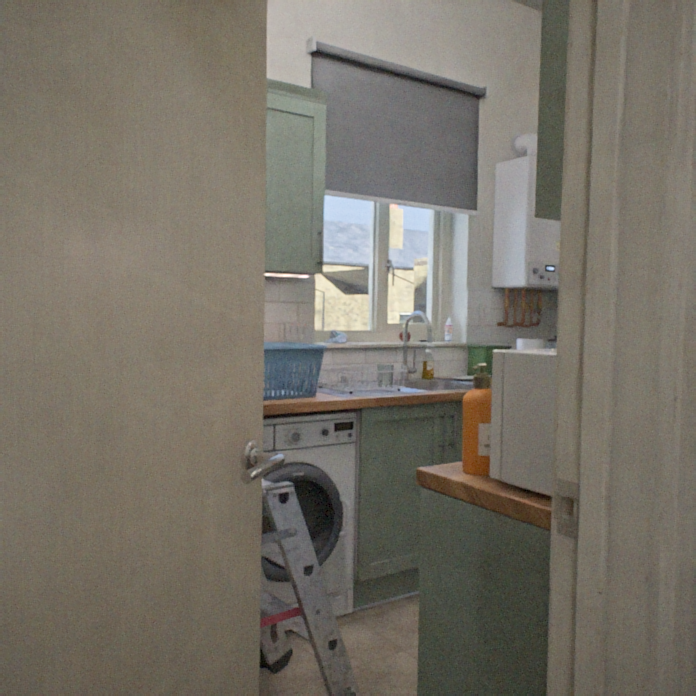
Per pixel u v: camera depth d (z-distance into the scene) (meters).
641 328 0.709
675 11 0.683
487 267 3.919
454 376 3.661
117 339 0.717
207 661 0.938
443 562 1.409
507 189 3.821
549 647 0.822
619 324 0.730
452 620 1.389
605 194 0.729
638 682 0.718
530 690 1.221
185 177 0.841
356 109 3.342
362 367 3.230
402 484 2.888
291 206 2.829
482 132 3.844
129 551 0.750
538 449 1.236
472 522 1.337
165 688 0.834
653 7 0.696
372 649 2.527
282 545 1.864
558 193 1.157
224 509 0.973
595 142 0.739
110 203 0.699
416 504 2.938
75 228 0.648
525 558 1.226
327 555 2.659
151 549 0.793
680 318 0.695
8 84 0.566
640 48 0.708
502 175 3.852
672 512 0.704
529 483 1.254
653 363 0.698
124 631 0.747
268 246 2.778
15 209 0.576
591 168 0.744
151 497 0.789
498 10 3.865
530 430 1.250
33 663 0.615
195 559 0.895
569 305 0.784
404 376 3.469
